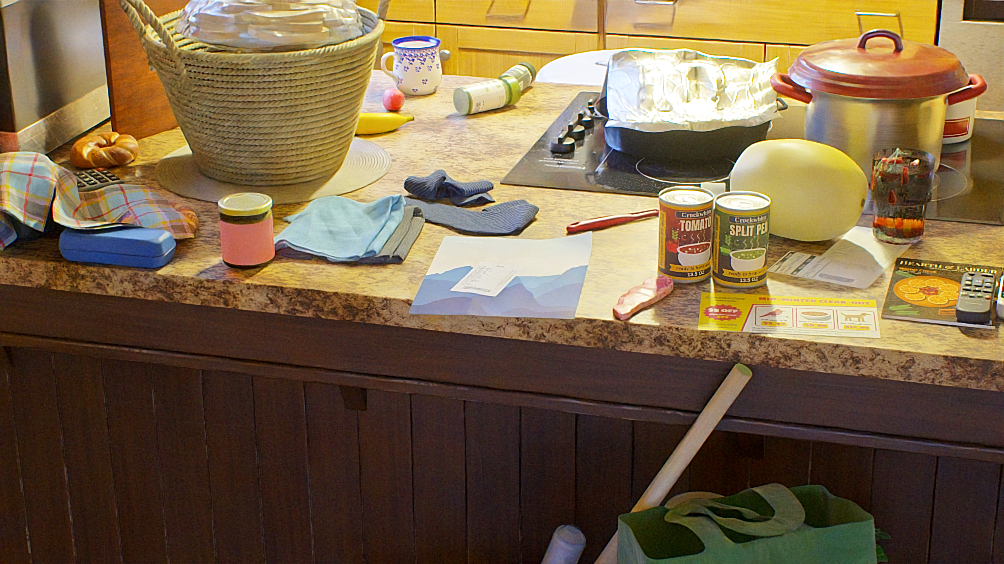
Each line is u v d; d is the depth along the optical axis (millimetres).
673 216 2338
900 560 2622
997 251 2465
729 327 2228
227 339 2464
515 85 3133
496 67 4686
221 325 2459
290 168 2732
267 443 2864
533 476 2746
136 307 2487
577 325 2270
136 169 2841
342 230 2513
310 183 2757
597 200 2681
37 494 3037
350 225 2526
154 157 2898
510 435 2731
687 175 2770
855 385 2225
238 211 2394
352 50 2672
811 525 2356
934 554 2603
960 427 2207
